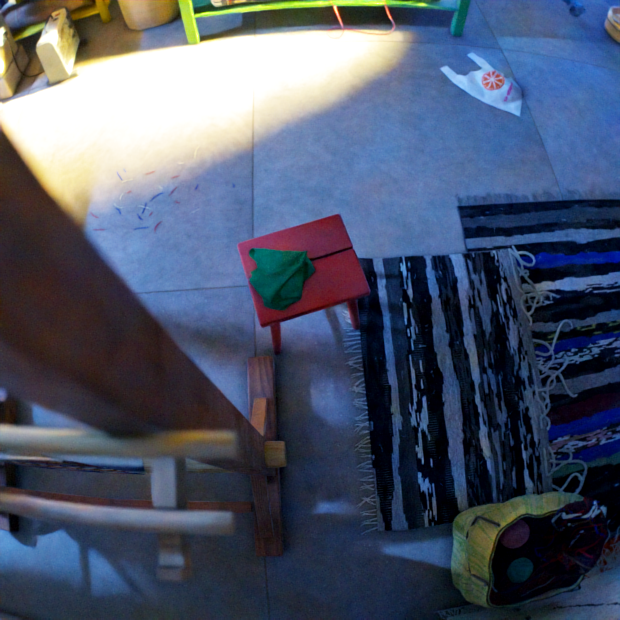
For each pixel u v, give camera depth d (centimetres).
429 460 155.0
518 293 174.9
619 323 170.2
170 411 42.5
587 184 194.4
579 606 115.2
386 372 166.1
